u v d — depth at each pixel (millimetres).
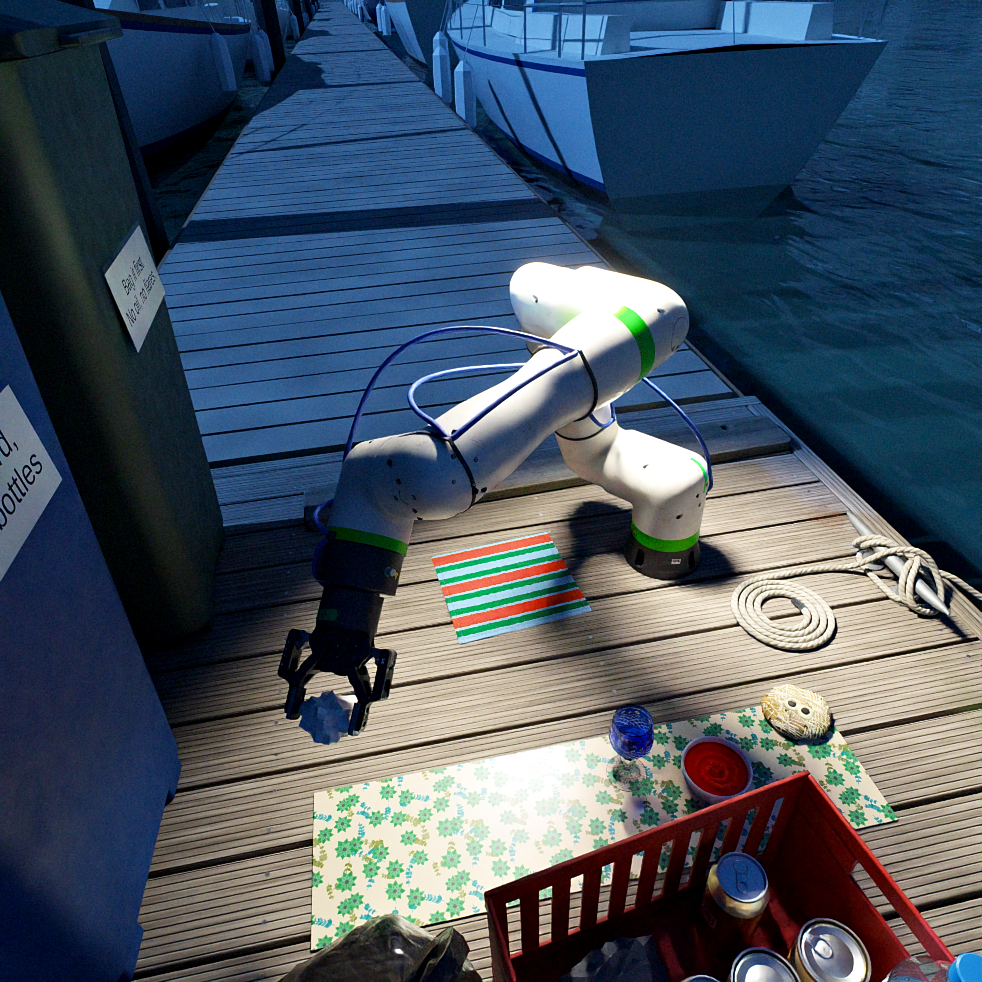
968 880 911
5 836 623
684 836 792
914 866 928
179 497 1191
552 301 1051
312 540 1534
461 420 773
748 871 785
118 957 820
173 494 1156
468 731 1126
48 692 713
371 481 803
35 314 870
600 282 1006
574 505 1595
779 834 883
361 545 822
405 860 961
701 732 1102
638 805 1010
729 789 989
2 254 821
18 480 676
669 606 1328
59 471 775
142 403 1048
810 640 1236
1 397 671
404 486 749
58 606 747
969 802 995
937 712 1117
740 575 1388
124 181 1102
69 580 776
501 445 779
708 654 1232
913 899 896
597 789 1033
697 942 859
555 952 857
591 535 1508
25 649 677
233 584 1431
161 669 1258
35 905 673
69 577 777
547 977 836
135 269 1084
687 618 1302
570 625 1300
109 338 944
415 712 1160
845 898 788
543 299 1061
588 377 871
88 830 772
